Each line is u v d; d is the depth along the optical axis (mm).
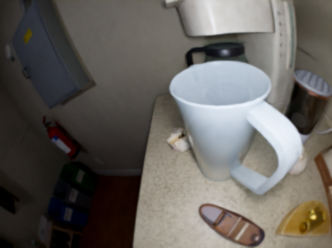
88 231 826
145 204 214
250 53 253
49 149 1044
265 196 146
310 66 180
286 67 166
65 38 341
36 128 848
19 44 211
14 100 569
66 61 369
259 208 137
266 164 187
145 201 220
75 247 636
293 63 149
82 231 823
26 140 744
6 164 417
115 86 551
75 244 670
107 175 1383
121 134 801
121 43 408
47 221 506
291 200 111
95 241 731
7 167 420
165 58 456
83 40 376
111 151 969
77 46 391
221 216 144
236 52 206
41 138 958
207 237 136
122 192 1160
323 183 79
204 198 192
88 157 1108
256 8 104
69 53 381
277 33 127
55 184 978
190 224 163
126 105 631
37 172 790
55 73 382
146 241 153
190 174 238
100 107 644
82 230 833
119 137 825
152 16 334
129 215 944
